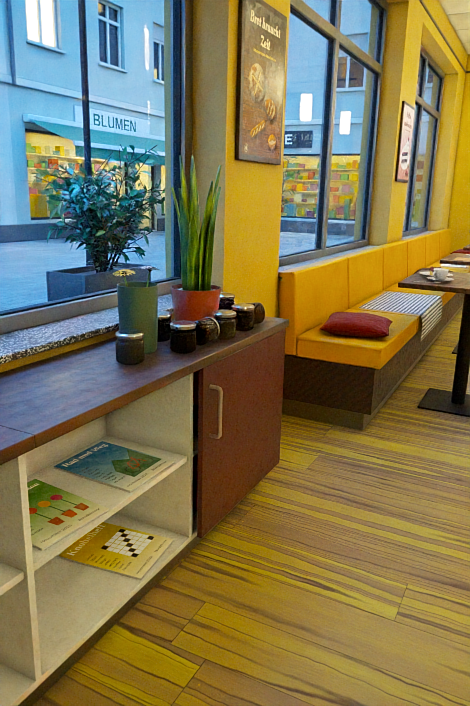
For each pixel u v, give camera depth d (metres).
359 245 4.953
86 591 1.604
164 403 1.794
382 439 2.962
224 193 2.442
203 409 1.749
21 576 1.234
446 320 5.229
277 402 2.285
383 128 4.934
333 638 1.621
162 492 1.878
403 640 1.621
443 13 5.896
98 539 1.833
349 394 3.033
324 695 1.435
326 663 1.533
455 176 8.048
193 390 1.912
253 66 2.460
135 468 1.696
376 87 4.825
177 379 1.588
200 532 1.857
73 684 1.446
